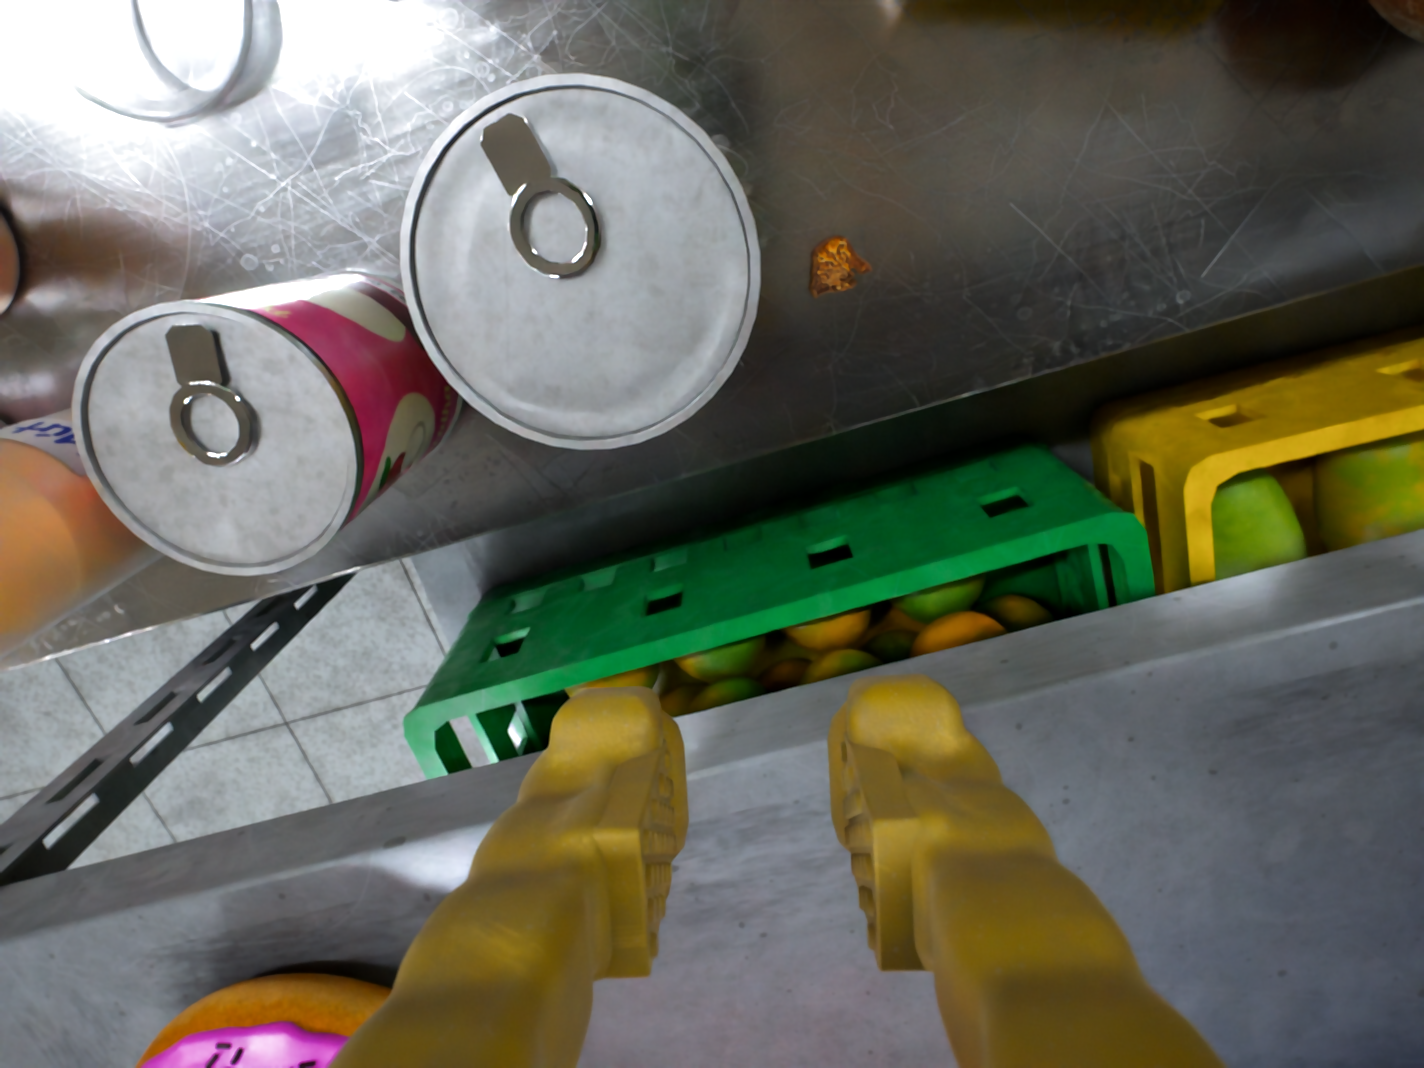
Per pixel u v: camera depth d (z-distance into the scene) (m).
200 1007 0.229
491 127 0.223
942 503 0.540
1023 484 0.527
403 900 0.236
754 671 0.656
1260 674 0.204
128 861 0.265
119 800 0.359
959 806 0.098
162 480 0.267
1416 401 0.470
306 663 1.344
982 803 0.099
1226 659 0.203
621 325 0.242
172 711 0.364
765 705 0.237
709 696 0.577
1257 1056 0.249
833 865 0.228
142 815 1.459
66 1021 0.255
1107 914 0.076
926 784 0.102
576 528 0.648
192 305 0.244
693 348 0.244
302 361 0.249
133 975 0.248
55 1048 0.260
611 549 0.653
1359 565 0.214
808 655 0.650
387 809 0.247
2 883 0.304
